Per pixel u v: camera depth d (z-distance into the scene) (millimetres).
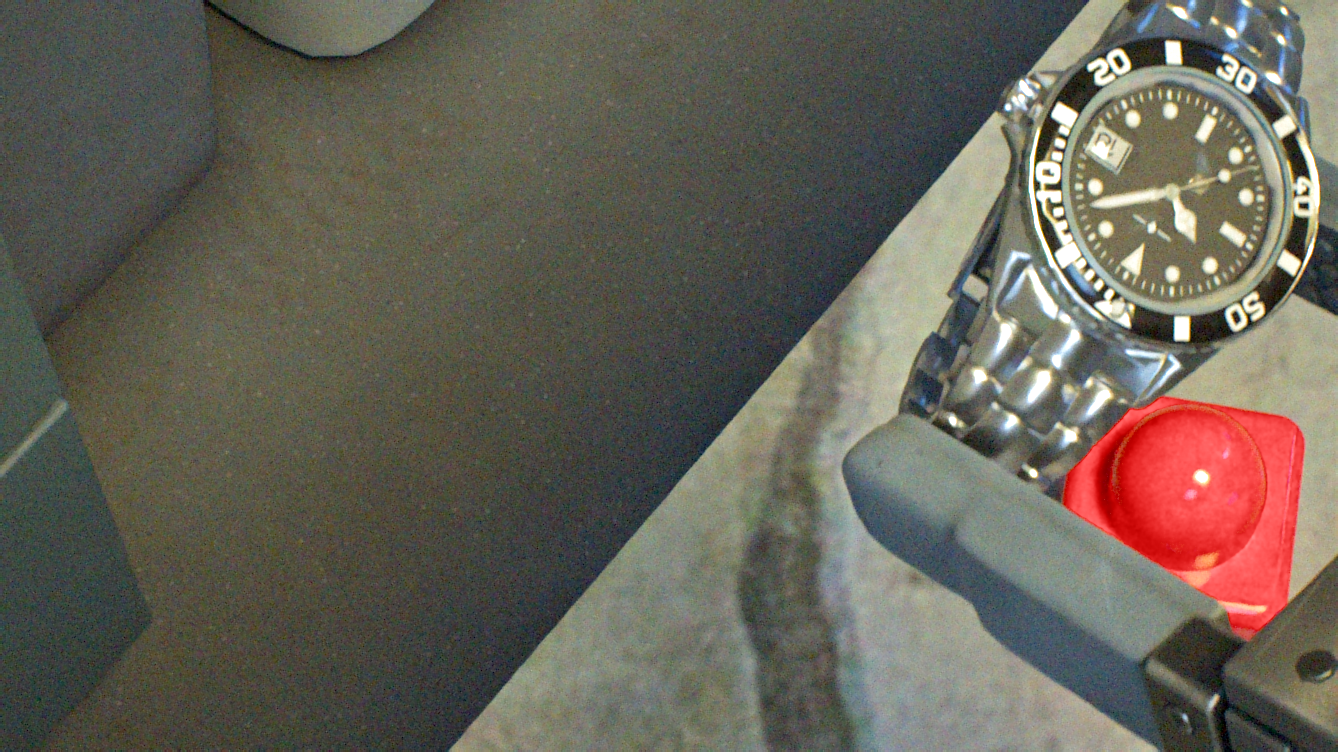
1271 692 350
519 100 1681
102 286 1636
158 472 1588
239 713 1530
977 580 392
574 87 1684
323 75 1691
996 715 659
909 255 708
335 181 1661
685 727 659
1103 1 737
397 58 1694
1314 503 679
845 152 1664
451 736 1523
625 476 1583
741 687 663
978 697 661
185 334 1623
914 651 665
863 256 1636
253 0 1657
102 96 1503
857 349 697
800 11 1703
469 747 658
